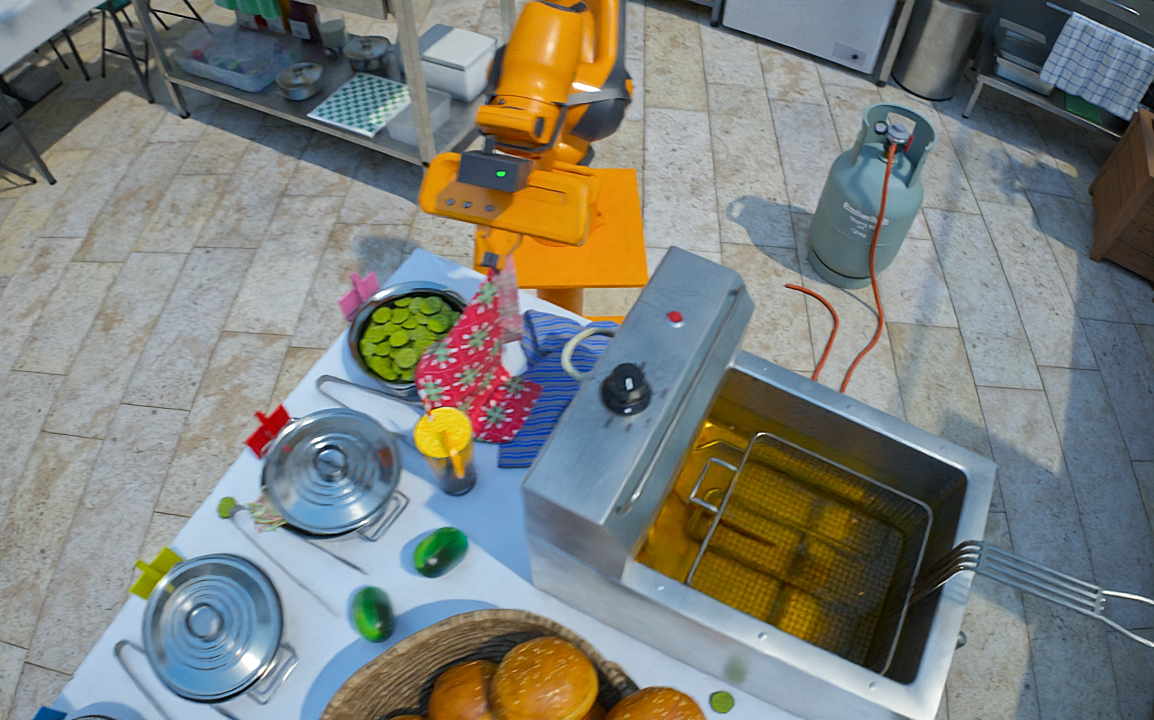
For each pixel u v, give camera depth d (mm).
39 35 2139
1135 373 2053
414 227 2347
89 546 1679
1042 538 1731
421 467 935
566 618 825
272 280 2213
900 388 2010
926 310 2181
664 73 2893
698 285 714
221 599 743
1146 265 2225
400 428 968
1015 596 1642
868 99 2850
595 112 852
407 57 1860
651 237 2331
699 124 2690
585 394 639
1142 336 2145
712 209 2414
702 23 3159
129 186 2499
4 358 2025
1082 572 1670
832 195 2000
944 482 764
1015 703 1484
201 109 2776
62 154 2642
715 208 2417
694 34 3095
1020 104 2925
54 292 2189
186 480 1805
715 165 2549
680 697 611
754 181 2505
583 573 699
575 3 1052
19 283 2216
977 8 2476
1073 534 1734
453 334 857
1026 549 1715
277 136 2646
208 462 1839
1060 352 2096
